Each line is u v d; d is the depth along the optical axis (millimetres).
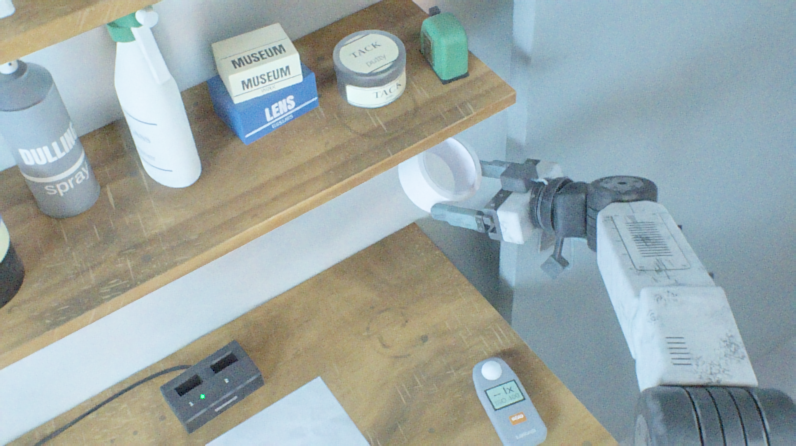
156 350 1466
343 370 1443
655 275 893
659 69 1369
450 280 1537
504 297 1612
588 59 1266
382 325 1490
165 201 1059
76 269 1005
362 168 1072
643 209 1059
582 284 1679
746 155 1683
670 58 1366
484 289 1915
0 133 1080
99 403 1428
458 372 1428
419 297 1519
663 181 1589
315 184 1061
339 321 1500
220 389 1394
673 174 1592
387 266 1563
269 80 1074
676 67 1389
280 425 1390
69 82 1086
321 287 1544
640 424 753
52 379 1379
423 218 1640
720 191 1722
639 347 843
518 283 1558
